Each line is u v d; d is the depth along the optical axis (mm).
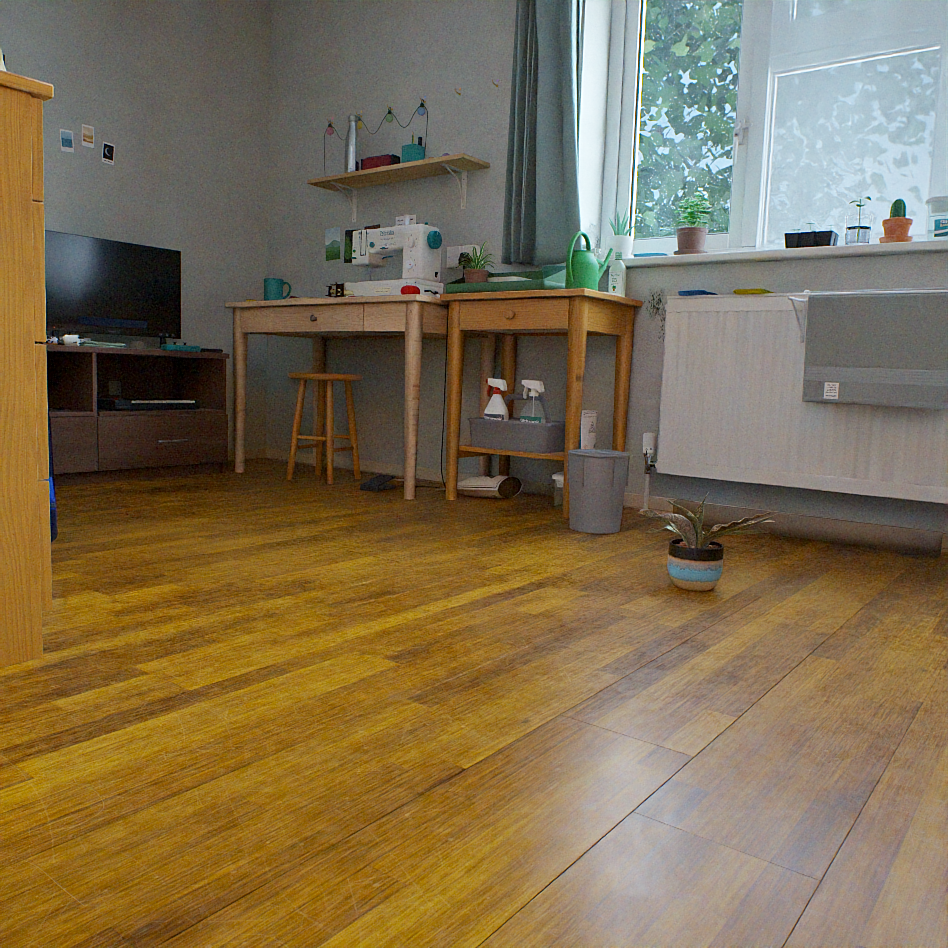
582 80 3054
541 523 2631
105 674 1211
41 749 966
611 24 3177
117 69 3471
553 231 3017
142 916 678
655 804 894
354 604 1632
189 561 1941
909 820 875
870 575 2049
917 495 2352
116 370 3554
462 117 3395
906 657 1420
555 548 2248
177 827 814
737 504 2812
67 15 3281
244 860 764
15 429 1204
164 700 1126
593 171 3181
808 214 2701
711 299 2679
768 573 2034
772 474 2600
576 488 2502
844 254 2508
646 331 2969
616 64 3177
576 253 2696
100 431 3117
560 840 818
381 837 812
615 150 3206
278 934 664
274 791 893
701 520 1862
